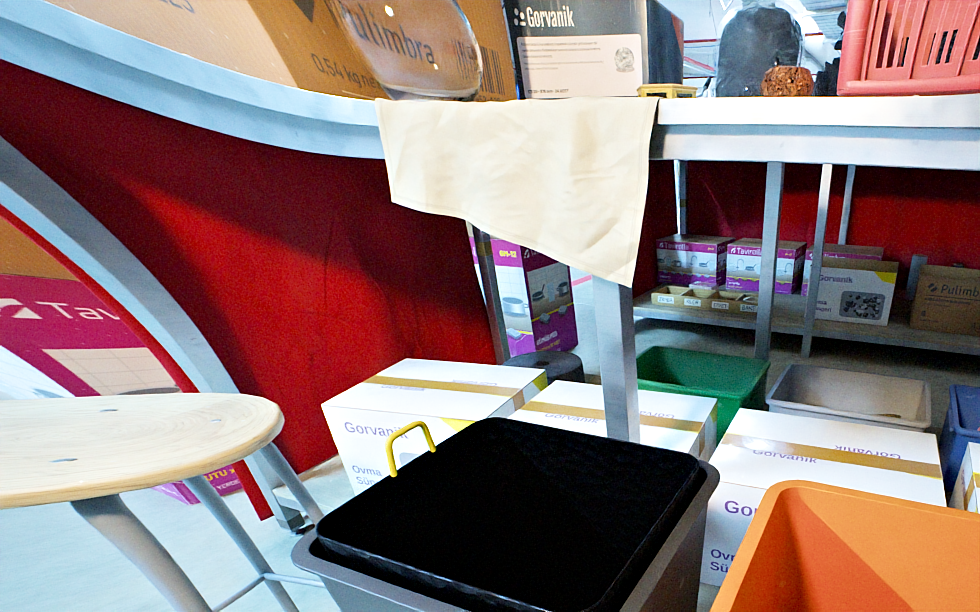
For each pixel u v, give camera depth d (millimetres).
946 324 2454
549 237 671
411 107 654
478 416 1102
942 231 3027
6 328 1273
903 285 3259
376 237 1518
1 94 1063
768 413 1130
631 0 1078
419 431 1129
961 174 2846
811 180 3122
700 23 8216
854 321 2589
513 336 2429
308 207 1337
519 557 820
